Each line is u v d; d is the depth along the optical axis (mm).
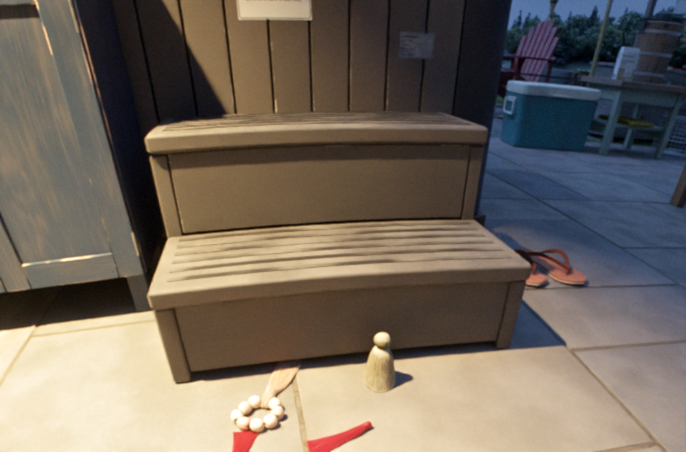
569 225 1597
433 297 814
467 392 816
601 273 1263
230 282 706
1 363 869
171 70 950
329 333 821
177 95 987
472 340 899
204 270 741
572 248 1408
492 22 1023
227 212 872
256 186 850
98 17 732
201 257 785
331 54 996
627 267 1313
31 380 825
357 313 805
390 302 803
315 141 808
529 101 2698
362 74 1038
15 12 609
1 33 621
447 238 875
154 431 725
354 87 1055
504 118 2998
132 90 958
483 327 883
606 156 2880
